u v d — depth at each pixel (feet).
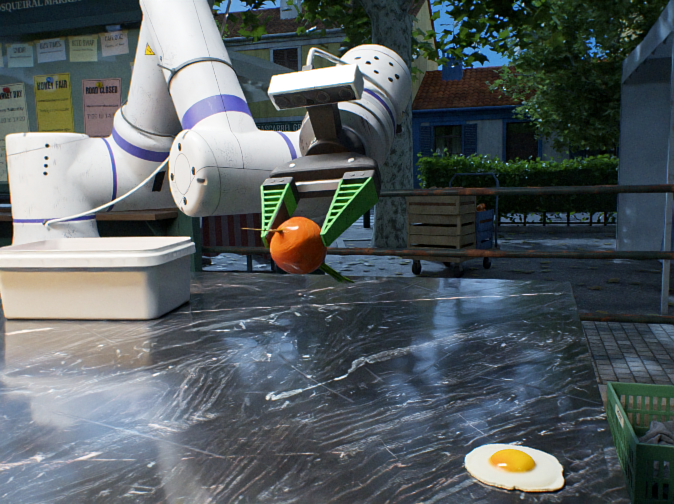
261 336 2.594
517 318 2.783
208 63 2.483
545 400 1.797
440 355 2.260
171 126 4.168
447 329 2.625
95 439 1.614
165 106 4.028
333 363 2.201
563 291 3.354
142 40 3.810
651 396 5.407
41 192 3.979
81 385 2.040
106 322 2.924
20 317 3.025
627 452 4.604
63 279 2.943
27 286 2.981
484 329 2.608
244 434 1.619
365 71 2.267
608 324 11.825
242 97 2.514
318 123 2.033
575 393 1.846
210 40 2.550
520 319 2.763
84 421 1.736
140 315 2.929
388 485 1.336
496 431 1.595
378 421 1.680
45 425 1.715
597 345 10.467
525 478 1.324
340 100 1.955
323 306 3.143
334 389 1.937
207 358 2.303
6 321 3.002
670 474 4.234
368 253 9.094
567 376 1.997
